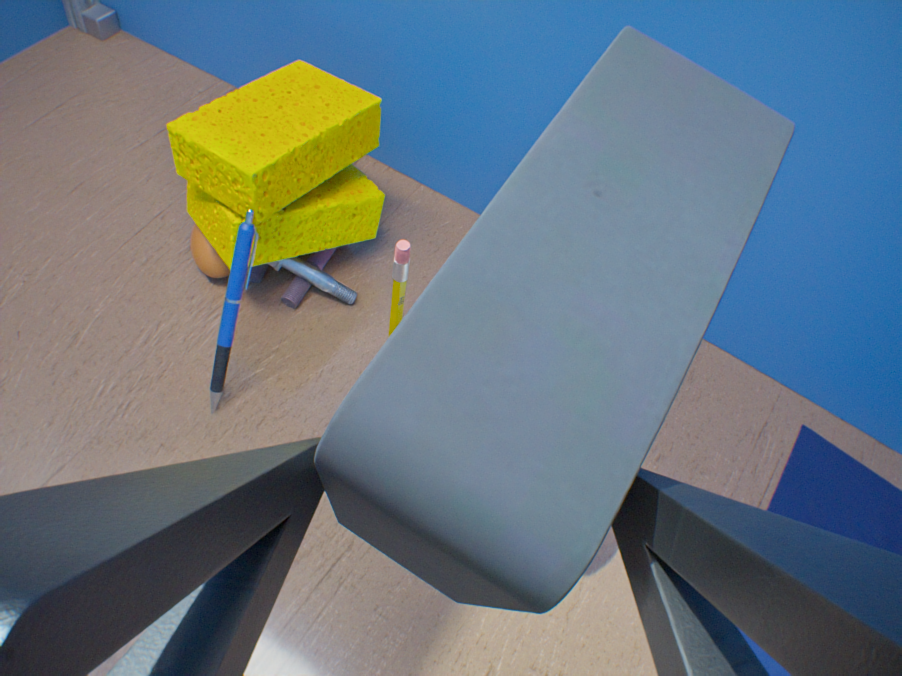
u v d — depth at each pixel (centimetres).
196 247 46.2
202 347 45.2
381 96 52.8
